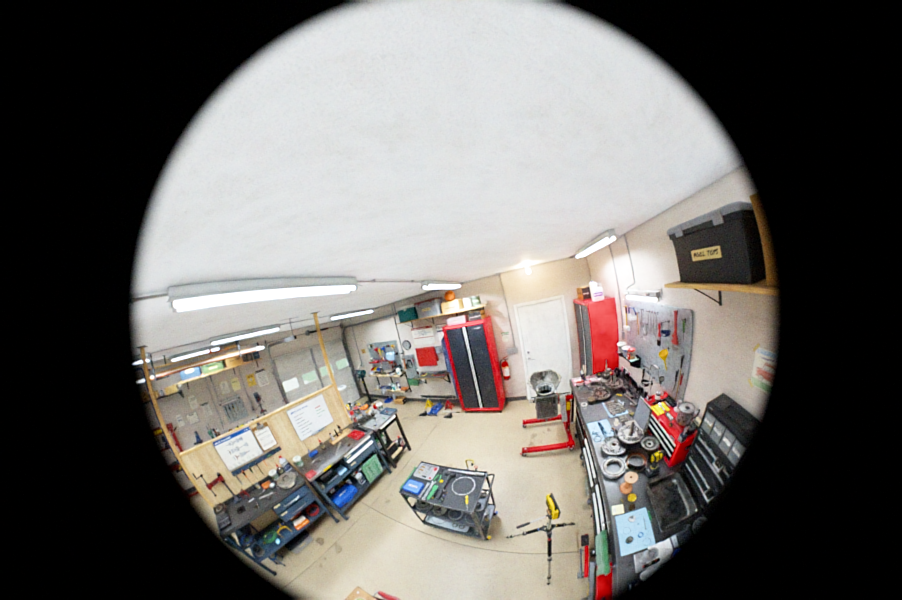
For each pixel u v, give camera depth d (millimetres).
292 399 3336
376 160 312
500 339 3671
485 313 3718
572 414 2374
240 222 249
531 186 555
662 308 1009
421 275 1897
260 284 604
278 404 2951
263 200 246
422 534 1104
